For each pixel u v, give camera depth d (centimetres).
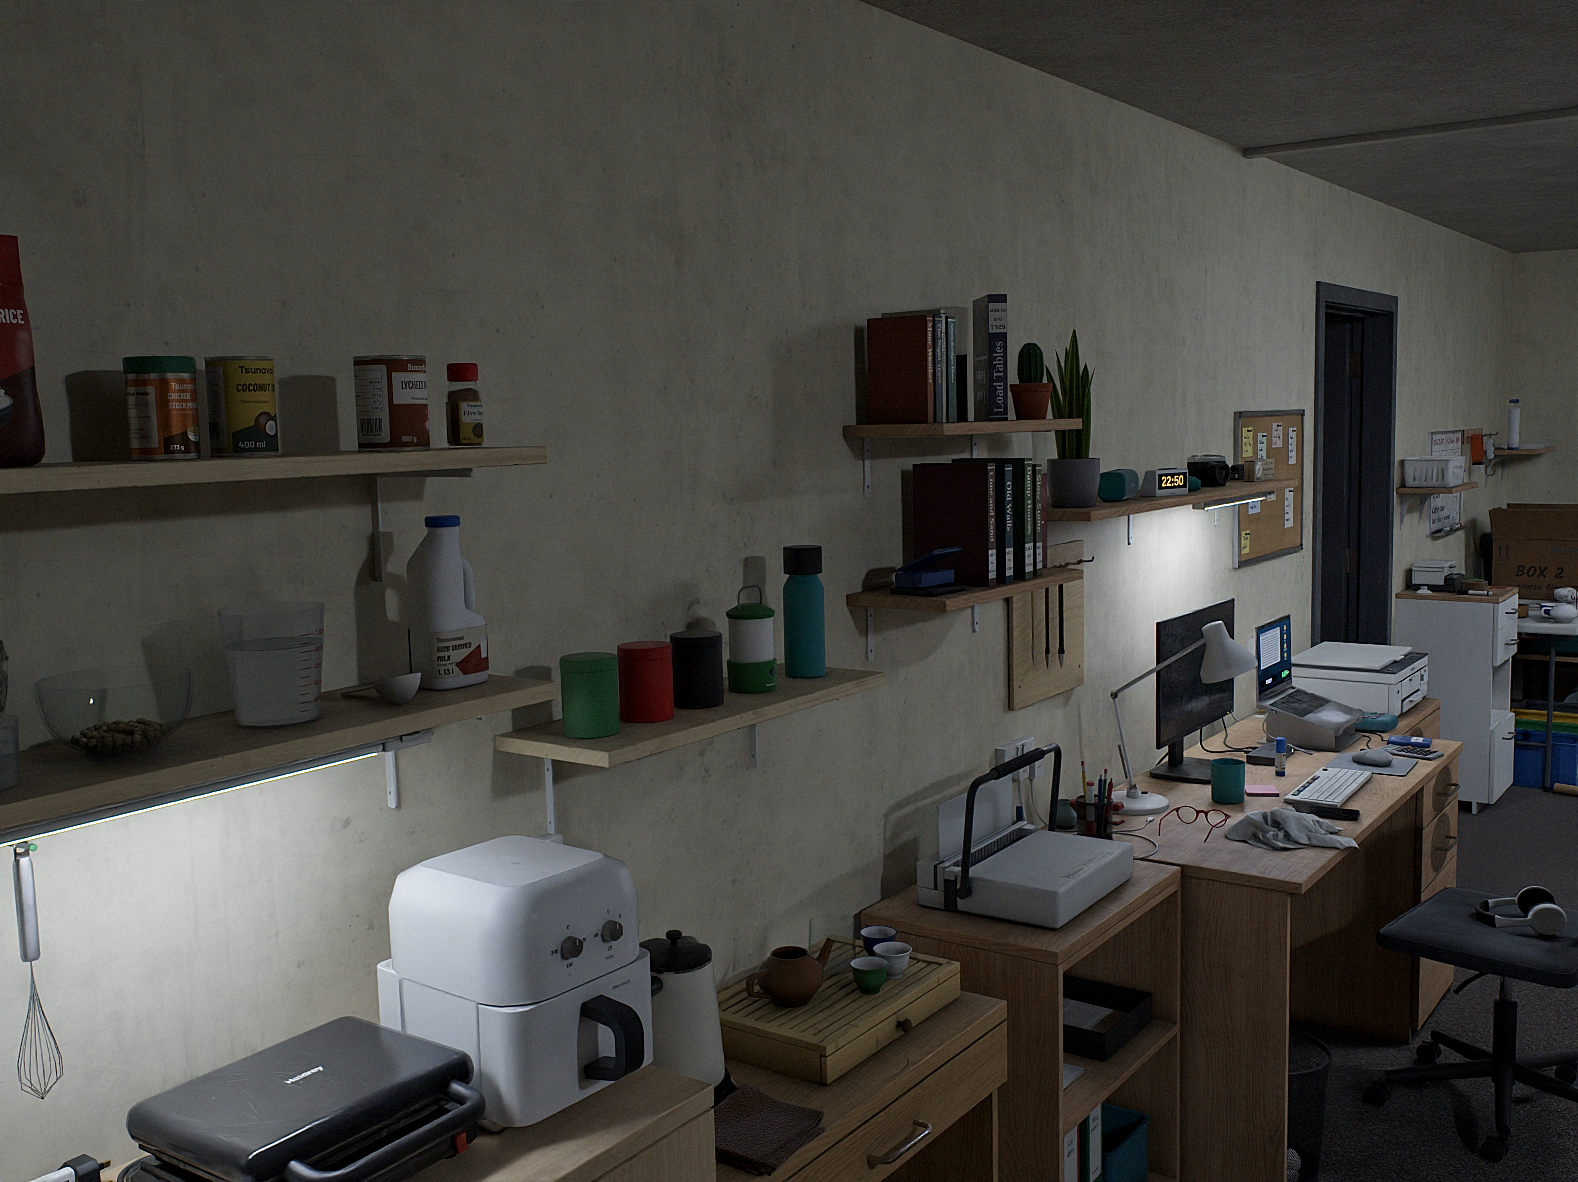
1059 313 354.3
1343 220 540.4
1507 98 385.3
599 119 224.1
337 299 187.2
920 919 284.7
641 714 217.5
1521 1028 405.1
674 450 241.6
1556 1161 334.2
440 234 200.2
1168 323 409.7
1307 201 505.2
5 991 157.0
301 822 186.3
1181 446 421.5
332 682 189.1
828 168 273.6
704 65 243.5
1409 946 347.0
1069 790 370.6
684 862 248.4
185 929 173.8
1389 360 600.2
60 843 161.2
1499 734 615.3
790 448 267.8
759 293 258.3
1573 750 643.2
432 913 174.3
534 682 190.6
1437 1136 346.8
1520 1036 400.0
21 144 154.5
